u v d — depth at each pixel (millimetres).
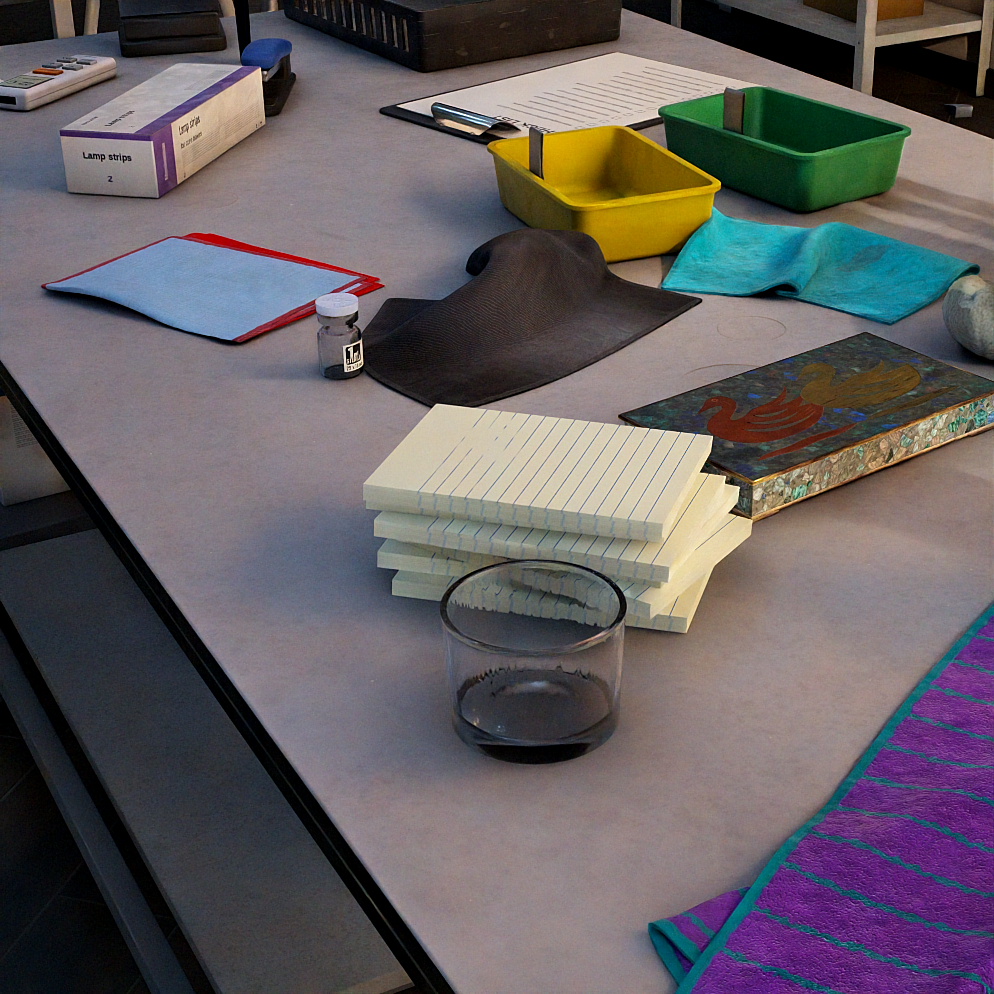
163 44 2012
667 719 839
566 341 1244
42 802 2152
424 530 914
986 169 1569
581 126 1704
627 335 1250
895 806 765
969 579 946
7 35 5756
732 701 851
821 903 712
